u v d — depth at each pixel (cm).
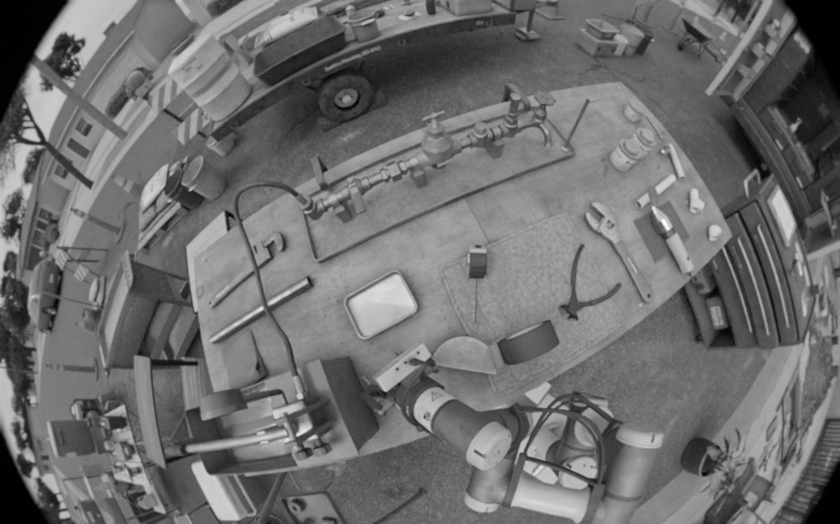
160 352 122.7
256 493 115.1
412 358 37.0
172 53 66.6
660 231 52.5
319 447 35.1
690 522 73.0
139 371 76.8
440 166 60.3
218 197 185.5
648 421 110.8
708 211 53.9
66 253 129.3
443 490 118.1
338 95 160.8
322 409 40.1
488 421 28.9
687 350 116.4
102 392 161.3
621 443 25.1
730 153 142.9
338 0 144.3
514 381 51.4
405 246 61.6
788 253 39.1
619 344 125.9
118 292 93.9
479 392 52.2
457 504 114.8
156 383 152.8
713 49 204.2
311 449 36.6
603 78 175.8
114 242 216.9
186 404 106.5
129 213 222.1
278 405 41.5
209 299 63.3
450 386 53.2
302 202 52.7
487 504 29.7
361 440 41.6
